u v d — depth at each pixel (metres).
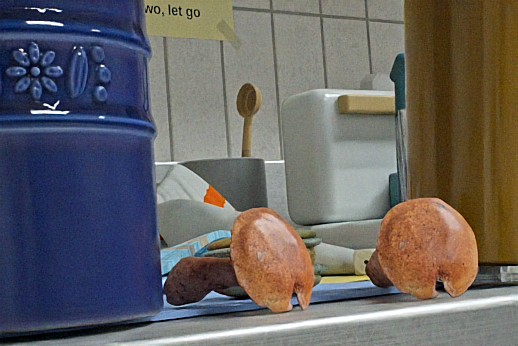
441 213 0.407
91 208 0.334
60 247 0.327
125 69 0.352
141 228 0.352
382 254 0.402
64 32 0.332
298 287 0.382
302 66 1.209
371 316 0.357
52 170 0.328
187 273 0.405
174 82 1.110
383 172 0.972
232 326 0.331
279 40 1.194
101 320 0.334
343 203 0.941
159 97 1.098
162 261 0.575
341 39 1.246
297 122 0.957
